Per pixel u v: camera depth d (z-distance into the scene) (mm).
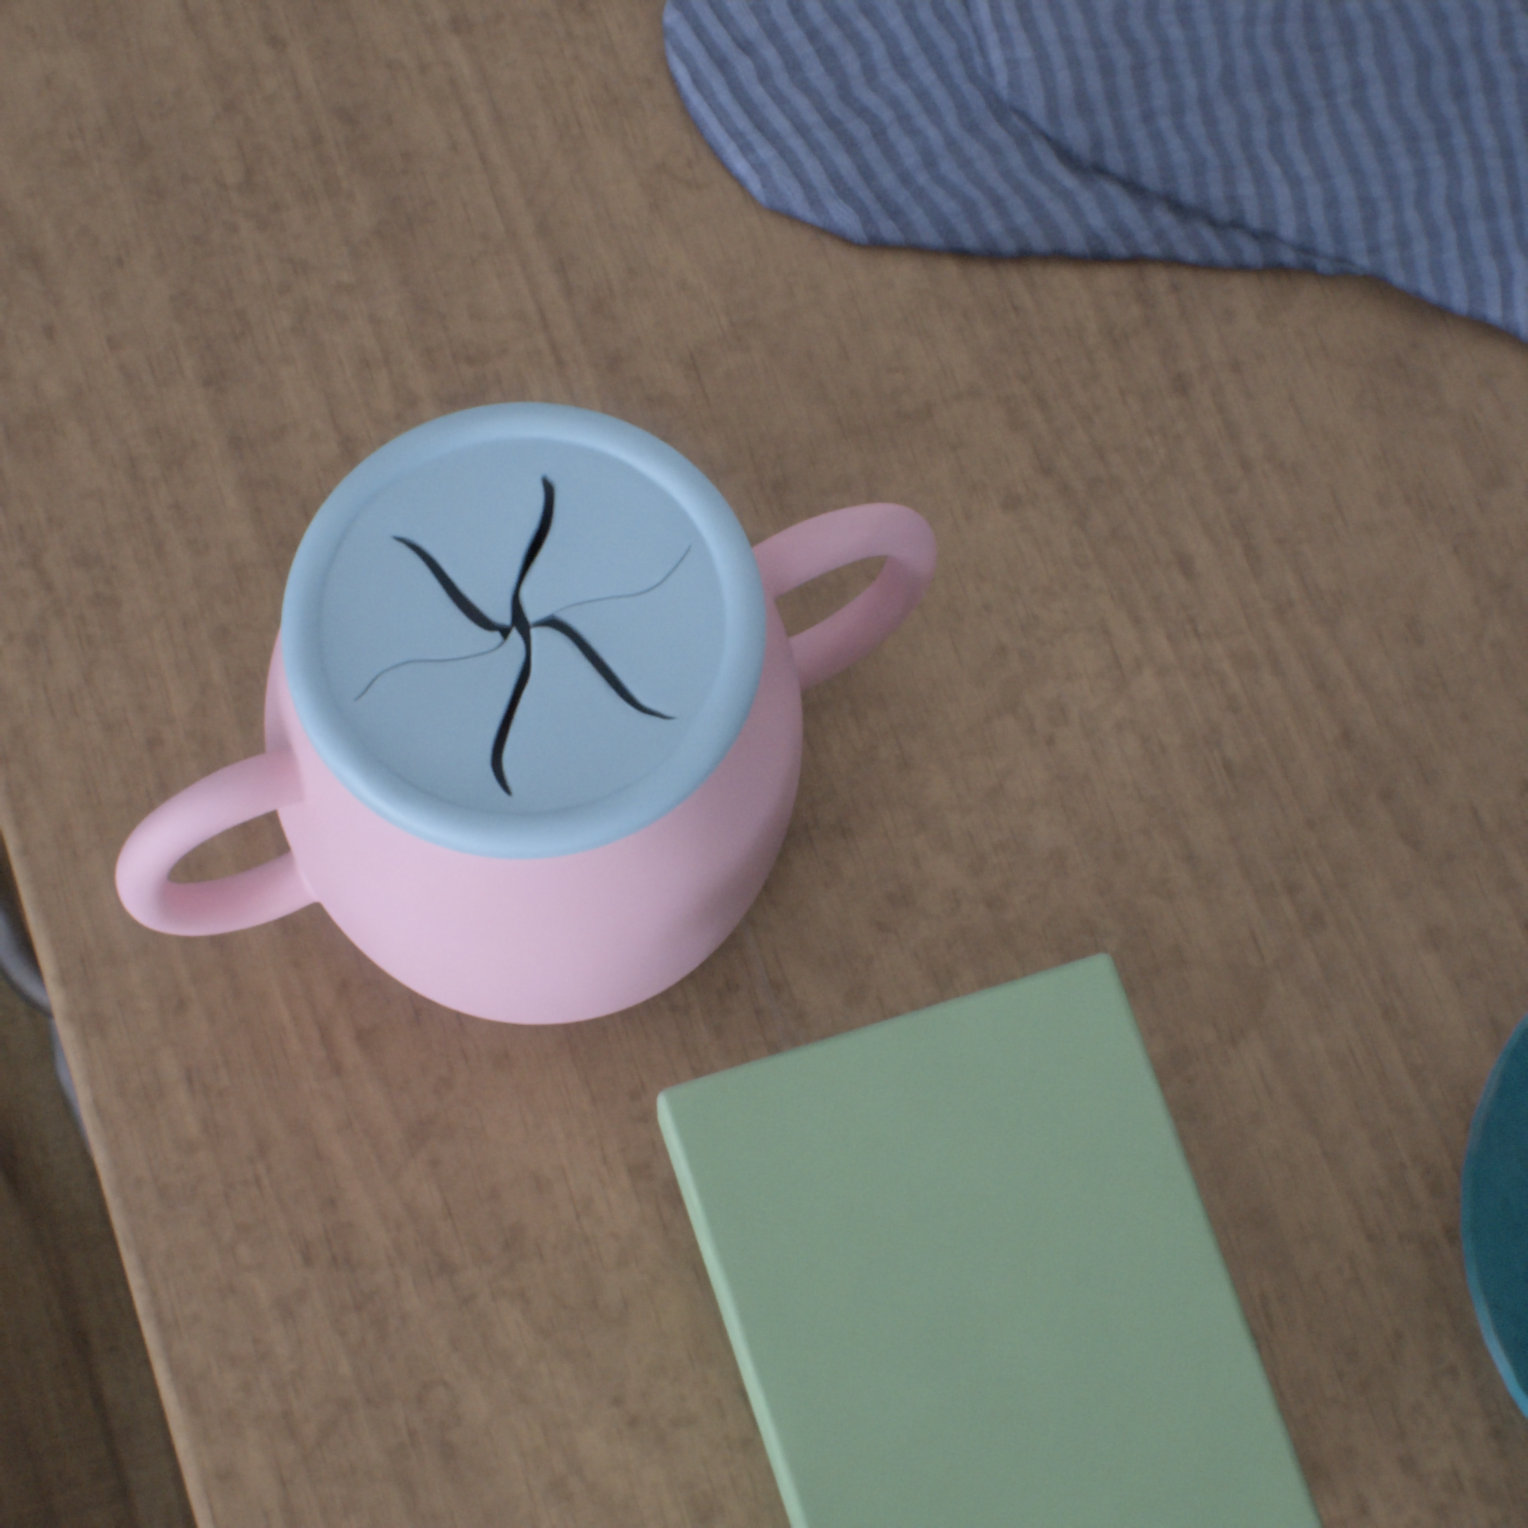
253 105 757
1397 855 711
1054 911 707
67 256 747
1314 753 717
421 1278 685
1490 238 741
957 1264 626
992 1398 619
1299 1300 685
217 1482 674
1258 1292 686
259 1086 696
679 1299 684
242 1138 693
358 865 642
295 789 641
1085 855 711
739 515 731
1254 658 723
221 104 757
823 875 709
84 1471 1479
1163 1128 633
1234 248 745
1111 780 715
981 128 752
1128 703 720
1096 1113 634
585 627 633
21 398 737
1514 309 740
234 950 704
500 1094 696
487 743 625
